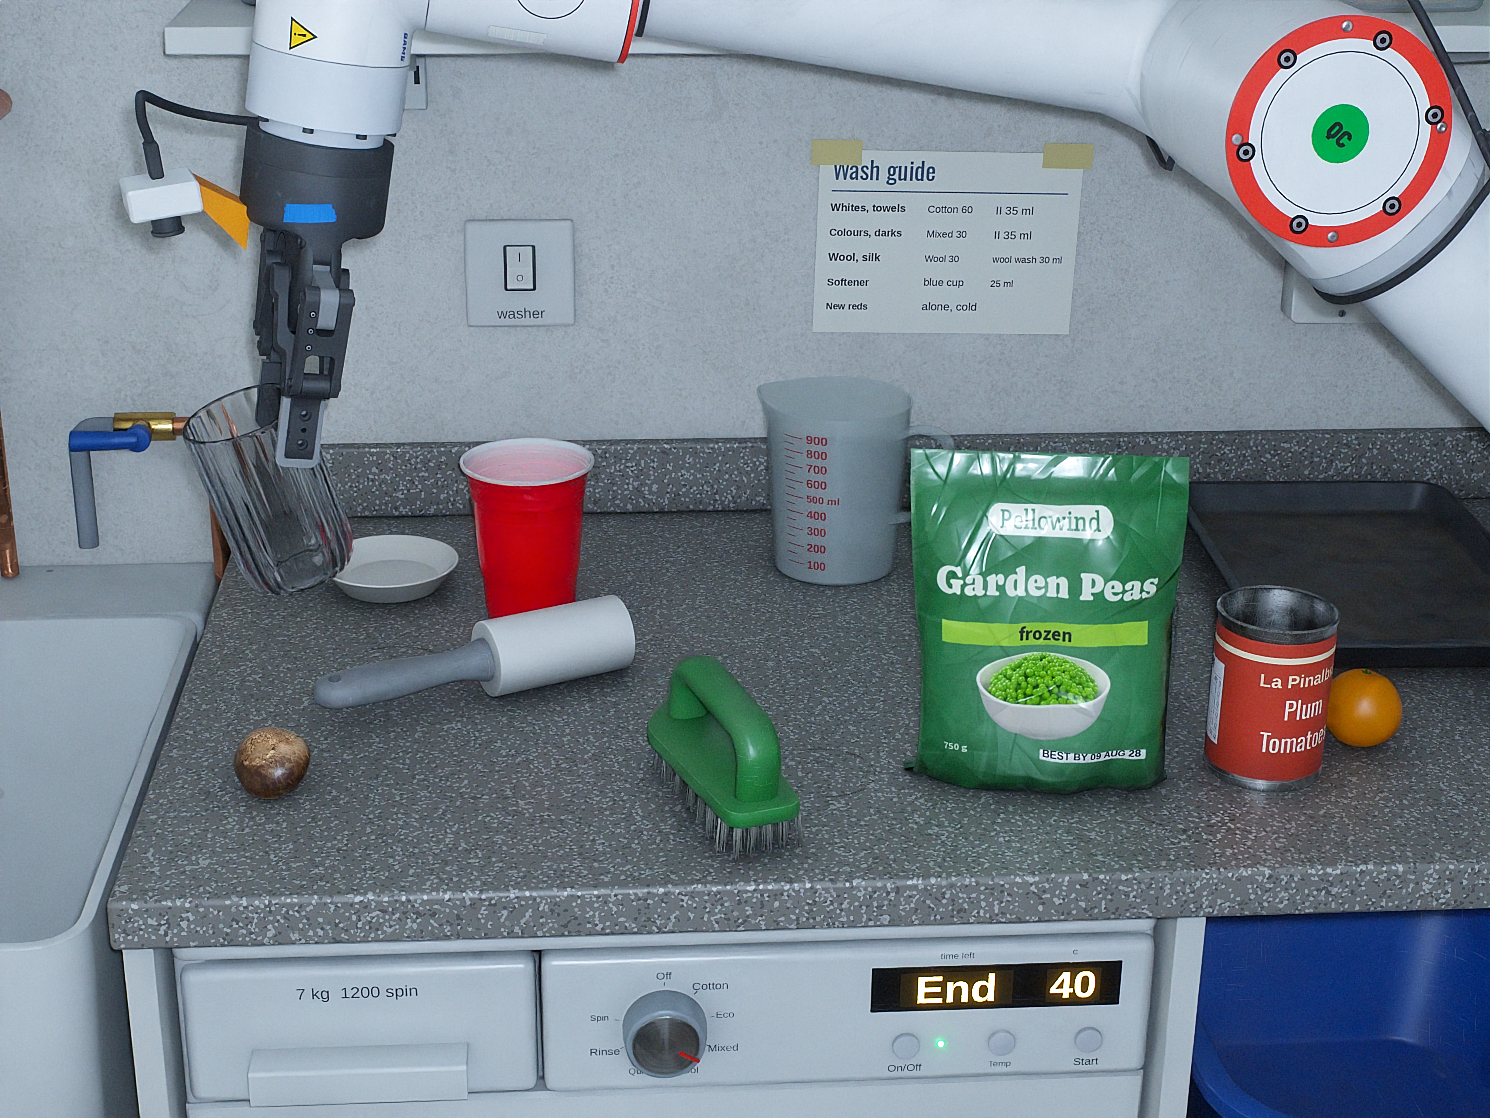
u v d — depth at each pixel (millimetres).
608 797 1409
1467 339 1207
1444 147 1144
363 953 1365
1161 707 1396
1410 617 1678
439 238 1787
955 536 1361
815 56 1267
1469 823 1389
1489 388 1227
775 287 1822
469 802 1401
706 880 1316
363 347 1815
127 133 1738
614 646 1552
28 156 1739
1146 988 1414
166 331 1798
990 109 1781
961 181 1799
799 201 1797
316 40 1114
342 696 1475
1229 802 1411
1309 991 1821
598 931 1315
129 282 1782
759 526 1842
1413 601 1706
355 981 1369
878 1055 1416
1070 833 1372
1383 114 1134
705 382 1848
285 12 1115
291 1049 1381
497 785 1422
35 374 1803
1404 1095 1765
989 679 1383
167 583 1822
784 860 1338
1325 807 1406
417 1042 1388
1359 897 1345
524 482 1580
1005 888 1325
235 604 1683
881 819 1386
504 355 1826
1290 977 1816
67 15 1703
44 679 1769
